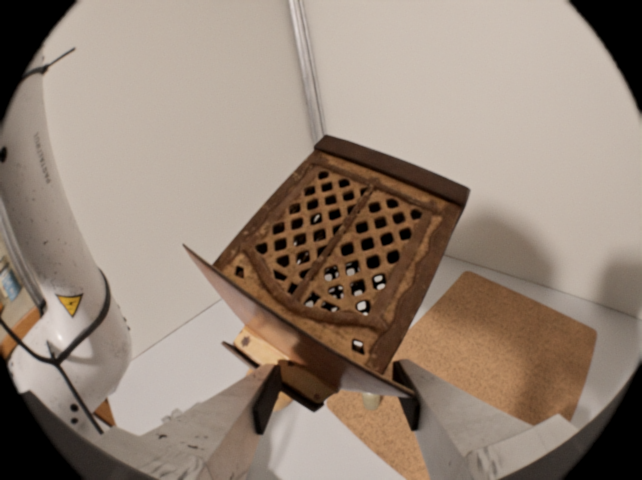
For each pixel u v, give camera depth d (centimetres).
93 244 37.2
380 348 7.8
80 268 10.5
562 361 29.4
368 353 7.9
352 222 10.5
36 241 7.5
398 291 8.9
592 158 28.1
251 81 52.8
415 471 23.9
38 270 8.2
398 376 8.1
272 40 52.6
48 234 8.1
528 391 28.2
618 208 26.5
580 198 33.1
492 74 35.5
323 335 8.3
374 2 41.3
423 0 35.0
